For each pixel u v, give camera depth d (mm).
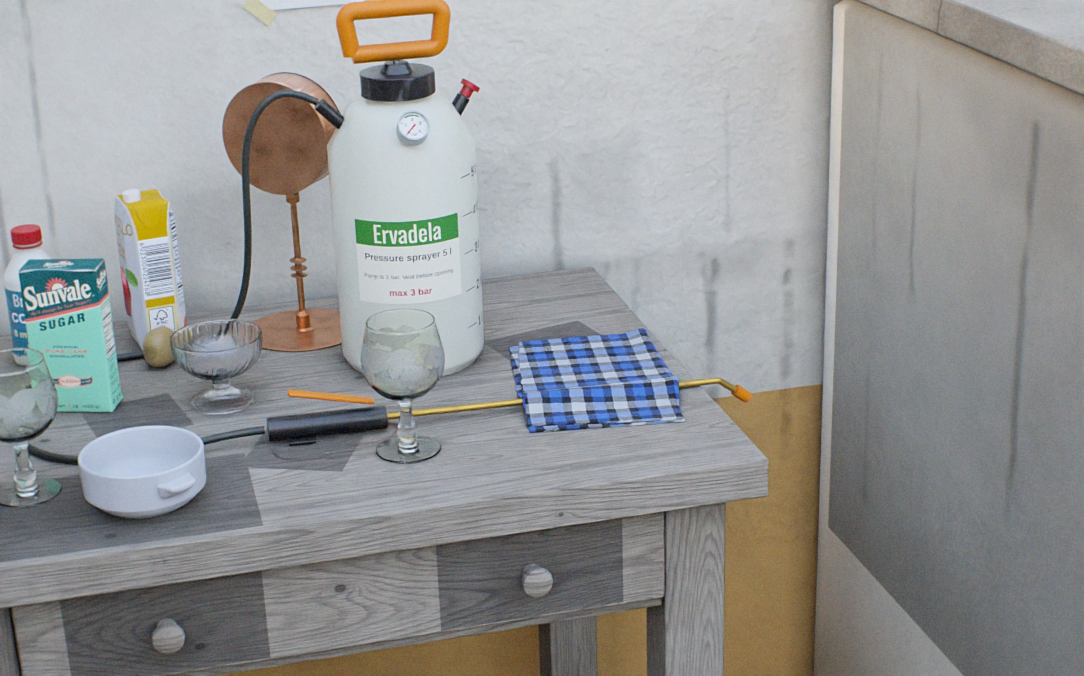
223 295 2388
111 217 2312
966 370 2184
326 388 2096
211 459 1922
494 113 2393
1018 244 2020
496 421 1993
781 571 2772
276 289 2403
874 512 2514
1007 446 2105
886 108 2313
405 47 2036
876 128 2351
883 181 2350
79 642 1782
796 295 2606
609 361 2135
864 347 2478
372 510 1797
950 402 2238
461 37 2345
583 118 2427
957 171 2143
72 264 1999
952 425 2240
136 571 1743
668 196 2500
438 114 2031
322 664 2626
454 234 2060
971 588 2243
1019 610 2125
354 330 2109
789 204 2551
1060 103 1898
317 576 1822
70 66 2231
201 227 2347
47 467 1916
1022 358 2043
